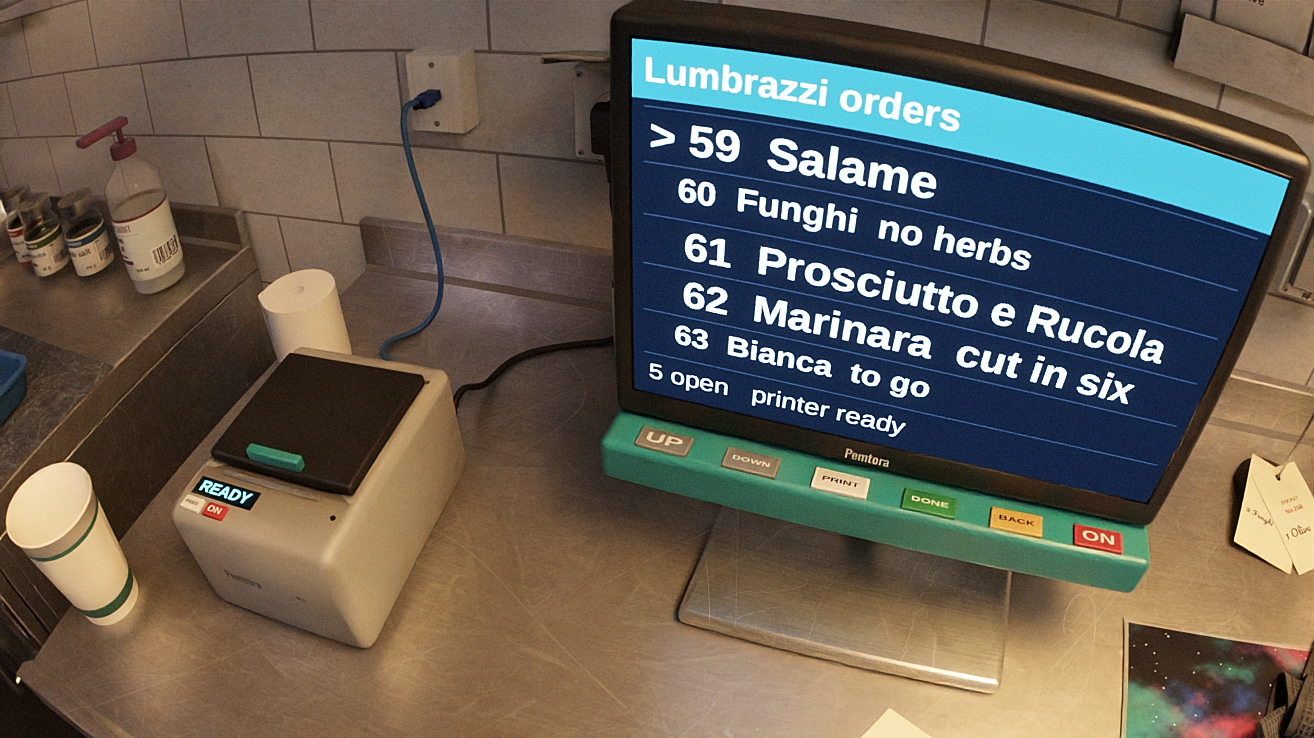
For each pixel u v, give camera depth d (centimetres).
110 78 80.8
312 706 45.6
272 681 46.6
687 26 36.9
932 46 34.8
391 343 75.4
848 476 49.9
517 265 81.4
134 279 80.6
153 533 55.1
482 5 66.3
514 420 68.3
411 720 45.8
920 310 42.4
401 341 76.4
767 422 50.4
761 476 50.0
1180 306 37.0
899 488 49.5
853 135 37.7
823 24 36.4
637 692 48.9
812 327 45.1
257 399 52.0
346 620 46.4
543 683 49.0
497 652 50.5
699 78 38.3
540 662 50.2
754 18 36.6
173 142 84.8
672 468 51.3
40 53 80.7
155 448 79.8
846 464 51.0
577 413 69.4
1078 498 46.5
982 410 44.9
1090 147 34.0
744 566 55.6
